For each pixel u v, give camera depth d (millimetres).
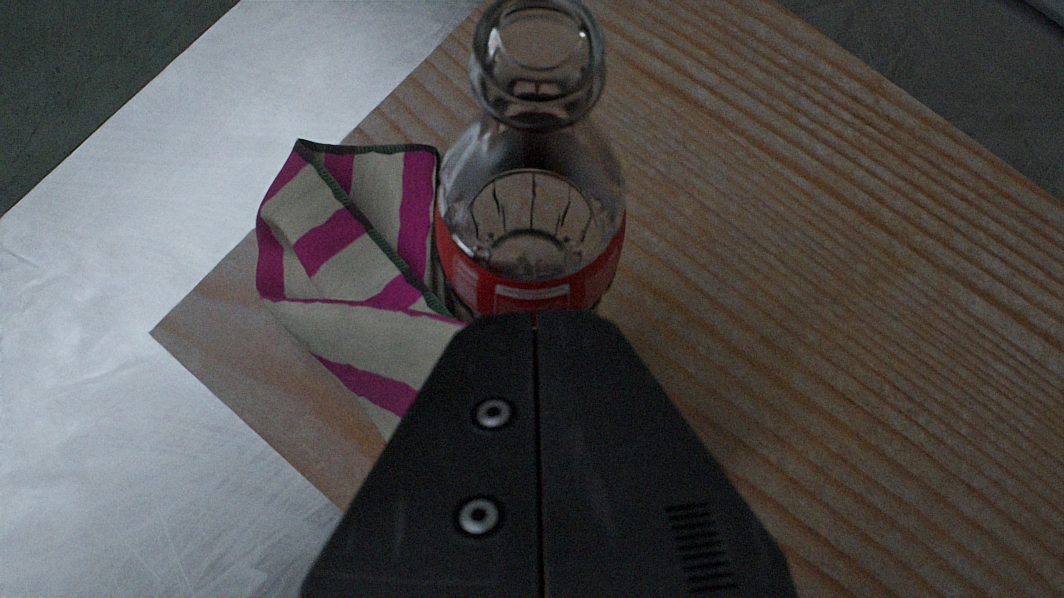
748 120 327
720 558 112
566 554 114
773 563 111
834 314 305
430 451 131
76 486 283
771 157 322
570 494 122
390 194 310
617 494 122
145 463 285
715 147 323
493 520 119
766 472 289
